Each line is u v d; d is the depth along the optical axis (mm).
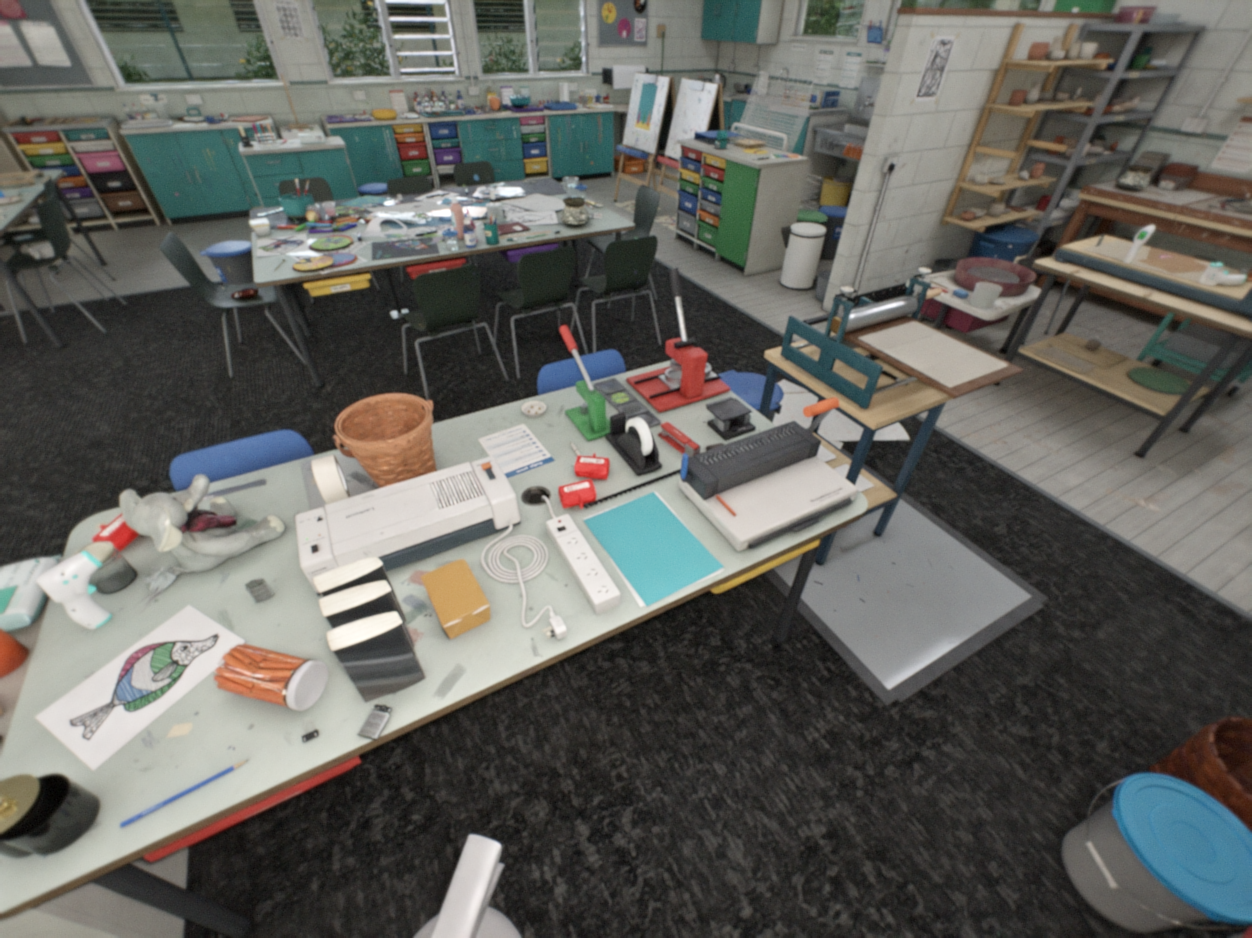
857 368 1643
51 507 2298
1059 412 2954
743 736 1607
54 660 1031
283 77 5299
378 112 5479
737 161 4049
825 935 1261
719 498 1323
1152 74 3533
